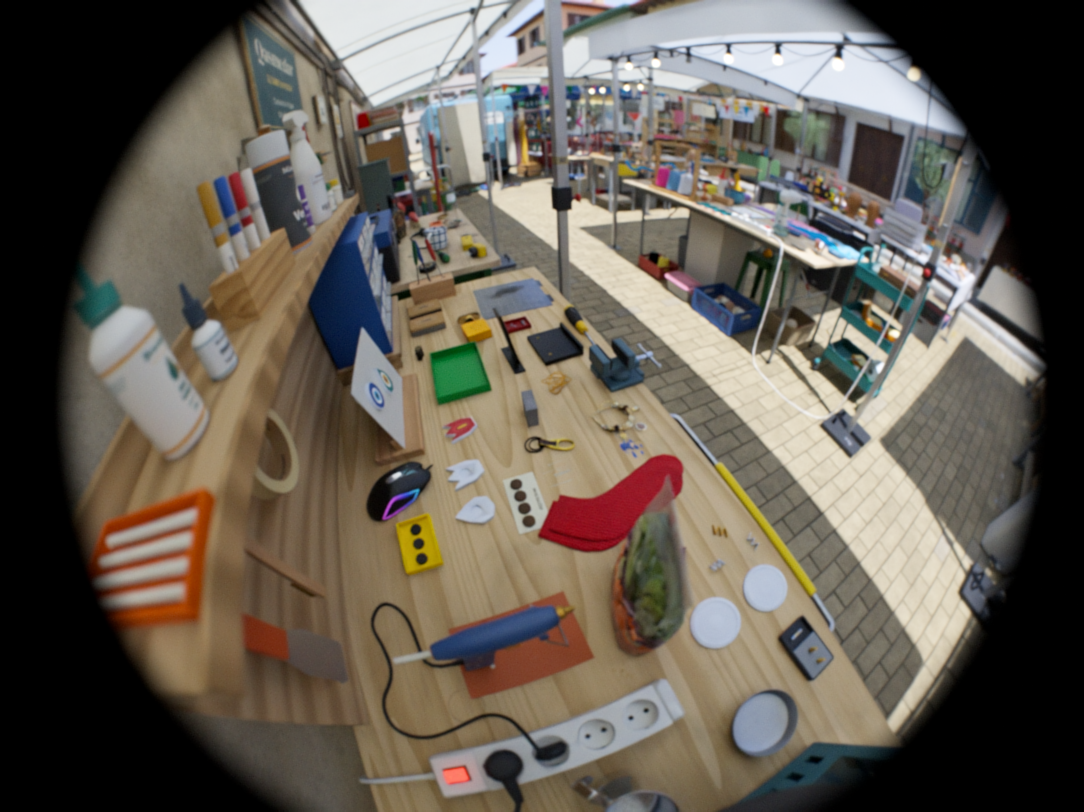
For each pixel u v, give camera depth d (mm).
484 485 557
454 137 5290
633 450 593
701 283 2519
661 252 3224
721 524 481
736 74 2350
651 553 292
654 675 338
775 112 3556
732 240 2180
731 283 2453
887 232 2165
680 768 241
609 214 4241
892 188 4184
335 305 632
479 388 701
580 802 222
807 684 283
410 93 4420
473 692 330
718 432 1604
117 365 94
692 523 488
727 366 1951
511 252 3316
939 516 1043
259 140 290
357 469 583
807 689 278
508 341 723
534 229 3835
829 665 292
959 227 3062
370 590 426
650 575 285
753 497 1335
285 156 337
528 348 812
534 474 569
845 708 238
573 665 356
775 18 727
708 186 2228
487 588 436
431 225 1451
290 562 316
